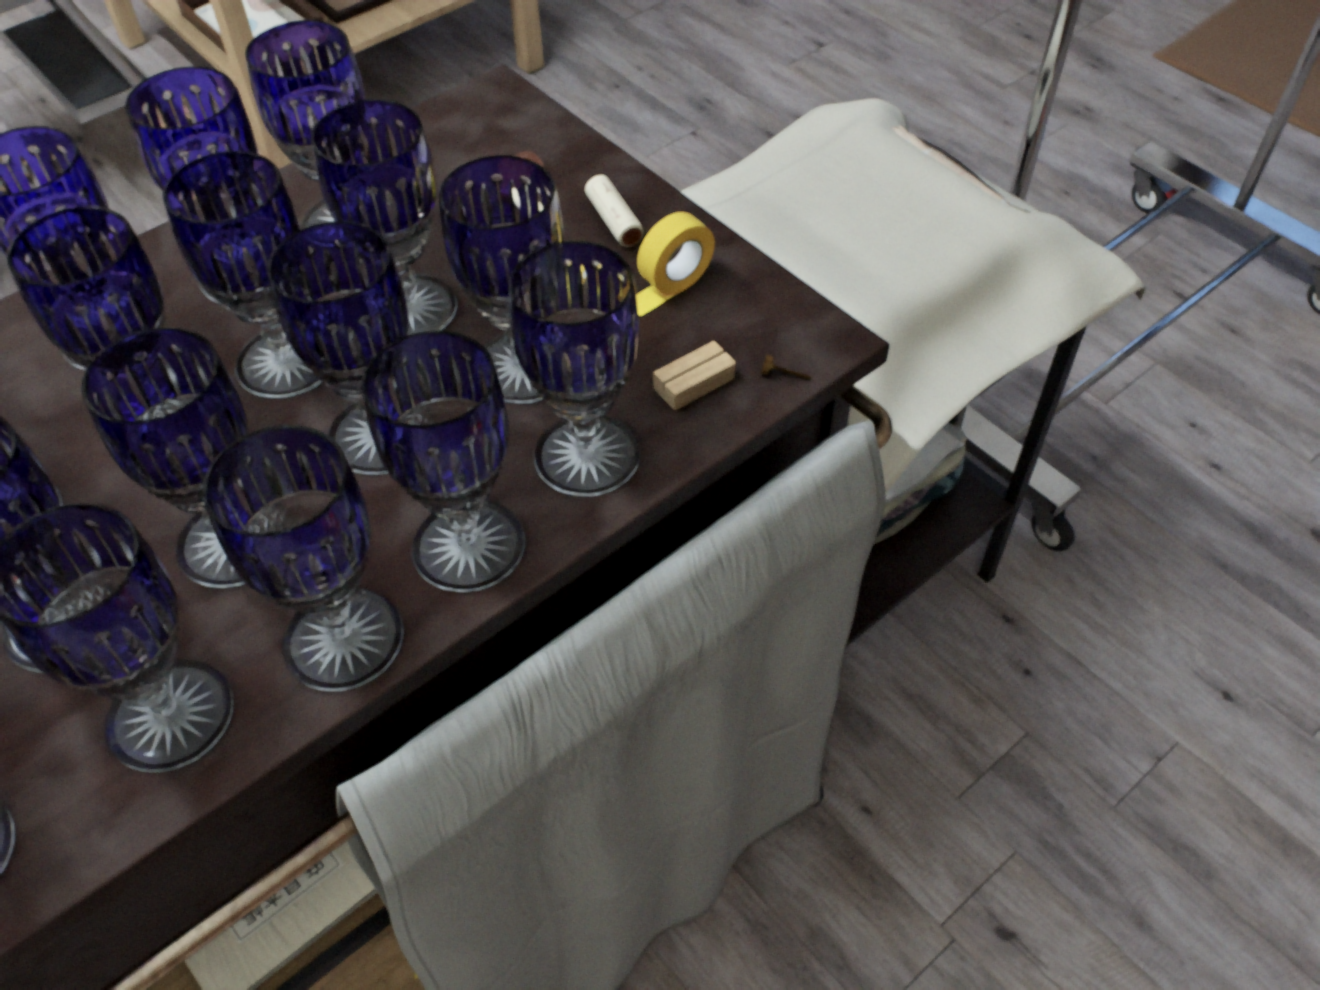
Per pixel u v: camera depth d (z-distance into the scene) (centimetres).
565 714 86.8
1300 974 151.7
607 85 270.0
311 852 79.1
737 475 102.9
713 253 108.2
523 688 84.1
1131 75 270.7
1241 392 211.9
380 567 87.7
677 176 250.0
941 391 127.8
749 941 154.7
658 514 92.1
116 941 82.9
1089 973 152.0
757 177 149.7
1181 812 164.8
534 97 122.9
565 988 128.9
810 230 134.2
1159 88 267.6
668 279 102.9
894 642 181.6
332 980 133.8
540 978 120.7
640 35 282.1
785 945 154.4
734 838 140.7
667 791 111.0
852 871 160.2
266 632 84.4
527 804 92.1
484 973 104.1
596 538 89.1
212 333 102.5
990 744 171.2
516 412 96.7
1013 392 212.4
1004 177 248.9
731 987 151.3
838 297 126.7
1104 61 274.1
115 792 77.2
